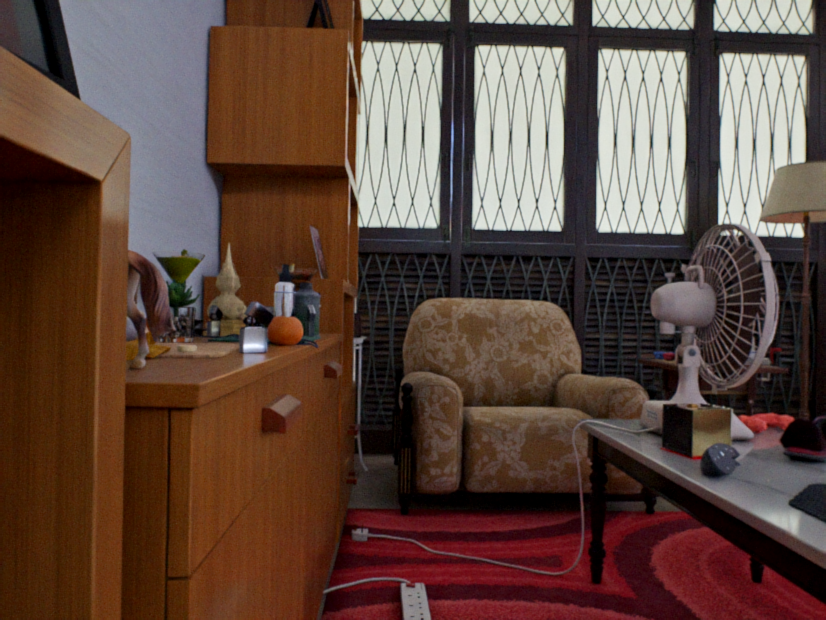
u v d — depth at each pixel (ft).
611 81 11.174
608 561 6.218
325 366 4.750
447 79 11.021
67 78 1.139
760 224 11.221
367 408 11.120
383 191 11.055
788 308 11.254
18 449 1.144
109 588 1.211
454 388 7.496
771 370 8.528
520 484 7.498
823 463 4.168
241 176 6.952
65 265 1.149
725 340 5.180
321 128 6.405
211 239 6.715
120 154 1.228
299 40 6.407
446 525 7.213
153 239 5.114
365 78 11.064
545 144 11.099
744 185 11.219
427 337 9.823
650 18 11.222
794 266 11.196
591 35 11.096
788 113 11.251
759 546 3.159
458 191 11.009
